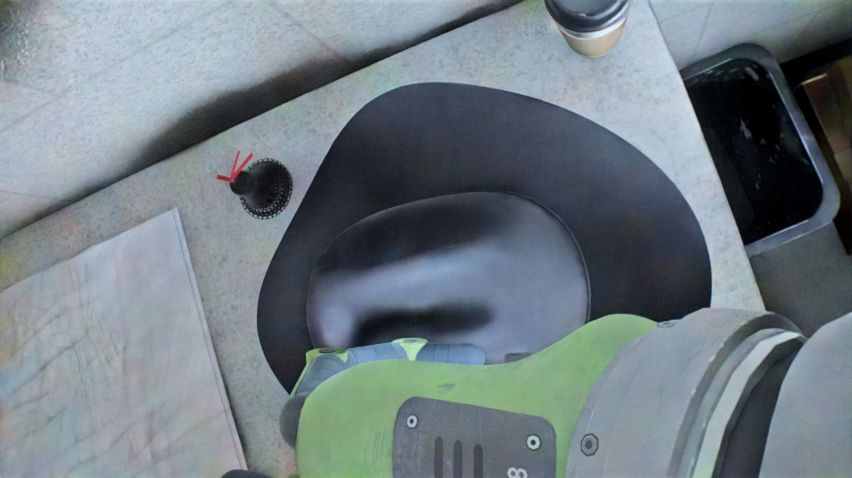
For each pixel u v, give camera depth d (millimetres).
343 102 603
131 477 646
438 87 489
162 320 645
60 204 754
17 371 707
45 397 691
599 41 470
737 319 108
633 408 102
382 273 401
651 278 490
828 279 1202
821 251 1210
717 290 492
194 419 626
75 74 491
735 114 1131
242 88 614
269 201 620
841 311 1190
